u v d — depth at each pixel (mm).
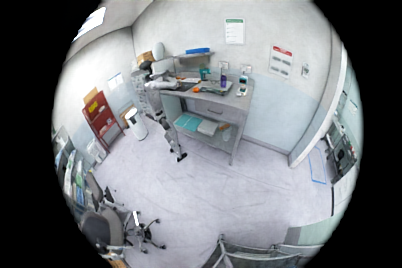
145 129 1775
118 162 1286
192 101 1719
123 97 1789
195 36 922
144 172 1221
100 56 646
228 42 820
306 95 635
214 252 433
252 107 1205
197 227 739
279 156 1287
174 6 609
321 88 419
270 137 1304
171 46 1153
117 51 1048
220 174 1221
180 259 395
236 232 658
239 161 1336
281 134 1155
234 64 977
